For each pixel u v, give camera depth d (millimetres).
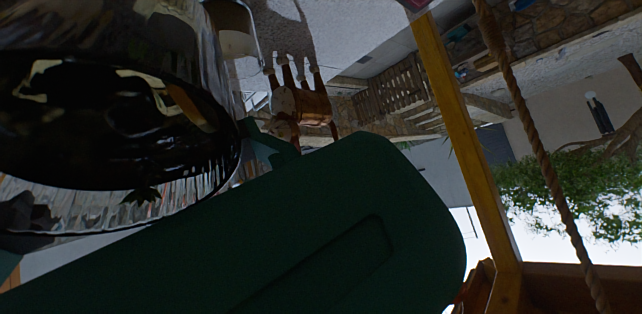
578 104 5848
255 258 71
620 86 5373
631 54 3951
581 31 2110
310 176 93
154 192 105
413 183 91
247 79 559
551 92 6167
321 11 403
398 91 3252
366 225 84
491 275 1702
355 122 3790
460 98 1534
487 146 7201
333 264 75
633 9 1906
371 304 62
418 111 4724
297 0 362
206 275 67
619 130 4154
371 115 3606
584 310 1162
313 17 412
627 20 1962
